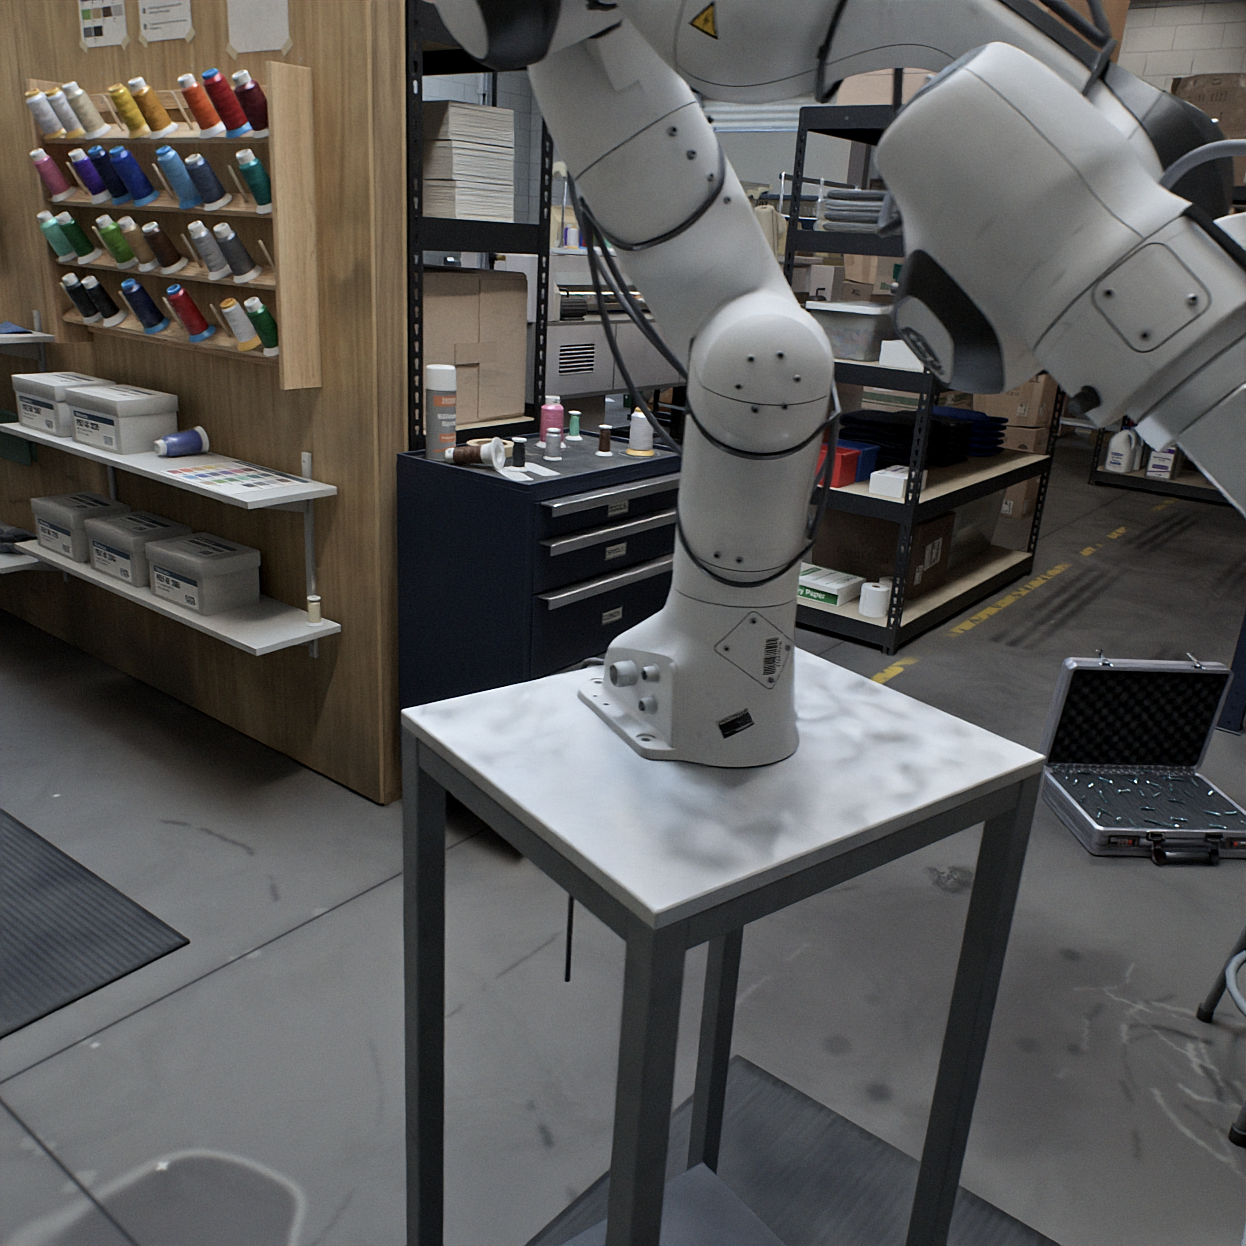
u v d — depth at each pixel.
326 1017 2.017
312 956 2.181
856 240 3.718
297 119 2.302
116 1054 1.899
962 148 0.483
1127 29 10.116
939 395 5.384
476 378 2.727
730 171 0.837
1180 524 6.321
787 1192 1.691
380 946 2.223
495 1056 1.946
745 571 0.900
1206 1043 2.085
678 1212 1.345
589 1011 2.073
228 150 2.531
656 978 0.756
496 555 2.323
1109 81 0.567
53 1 2.834
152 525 2.893
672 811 0.865
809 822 0.861
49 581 3.617
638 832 0.831
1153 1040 2.085
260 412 2.684
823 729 1.029
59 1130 1.736
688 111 0.812
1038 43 0.578
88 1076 1.847
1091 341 0.472
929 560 4.357
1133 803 2.836
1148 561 5.483
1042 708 3.603
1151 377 0.461
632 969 0.770
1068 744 2.969
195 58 2.529
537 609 2.339
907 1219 1.656
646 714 0.991
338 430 2.514
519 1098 1.855
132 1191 1.636
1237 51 9.641
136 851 2.501
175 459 2.724
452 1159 1.726
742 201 0.840
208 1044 1.934
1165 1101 1.934
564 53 0.791
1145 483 7.097
